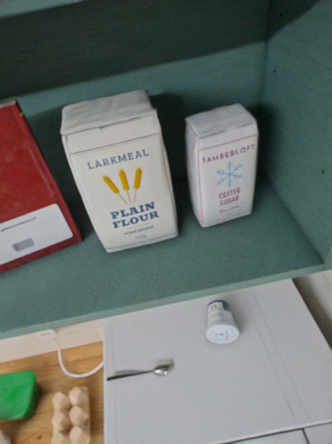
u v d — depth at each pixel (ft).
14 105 1.119
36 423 2.771
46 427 2.735
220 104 1.590
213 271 1.373
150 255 1.498
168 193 1.350
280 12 1.239
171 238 1.554
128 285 1.394
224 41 1.390
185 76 1.470
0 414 2.635
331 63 0.996
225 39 1.385
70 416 2.568
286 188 1.526
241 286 1.338
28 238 1.502
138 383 2.021
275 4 1.265
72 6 1.229
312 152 1.217
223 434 1.754
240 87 1.543
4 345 3.007
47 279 1.497
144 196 1.320
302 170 1.327
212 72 1.475
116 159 1.184
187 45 1.380
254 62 1.470
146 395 1.962
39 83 1.403
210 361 2.045
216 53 1.419
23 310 1.391
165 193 1.343
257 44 1.418
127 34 1.319
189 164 1.393
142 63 1.405
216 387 1.929
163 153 1.222
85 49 1.335
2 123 1.140
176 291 1.331
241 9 1.316
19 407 2.651
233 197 1.448
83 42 1.316
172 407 1.890
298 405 1.794
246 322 2.193
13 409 2.648
